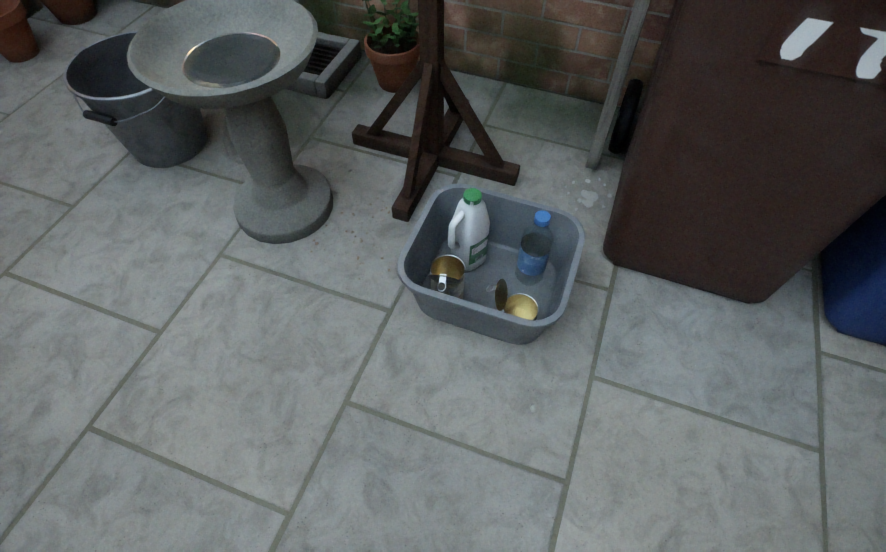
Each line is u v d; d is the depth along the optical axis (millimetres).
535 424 1029
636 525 925
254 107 1053
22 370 1093
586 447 1005
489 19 1520
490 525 924
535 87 1645
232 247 1280
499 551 900
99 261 1257
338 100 1613
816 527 922
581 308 1183
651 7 1337
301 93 1627
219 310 1179
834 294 1132
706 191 966
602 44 1459
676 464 986
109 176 1423
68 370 1093
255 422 1030
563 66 1554
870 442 1008
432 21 1101
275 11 1060
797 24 689
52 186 1399
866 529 919
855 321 1088
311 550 901
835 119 773
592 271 1241
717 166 914
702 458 992
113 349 1122
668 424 1030
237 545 905
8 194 1383
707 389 1071
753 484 964
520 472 977
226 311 1178
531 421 1033
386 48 1559
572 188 1397
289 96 1621
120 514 933
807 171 858
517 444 1007
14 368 1095
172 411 1043
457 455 995
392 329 1151
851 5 651
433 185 1404
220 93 874
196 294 1204
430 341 1134
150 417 1035
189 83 958
